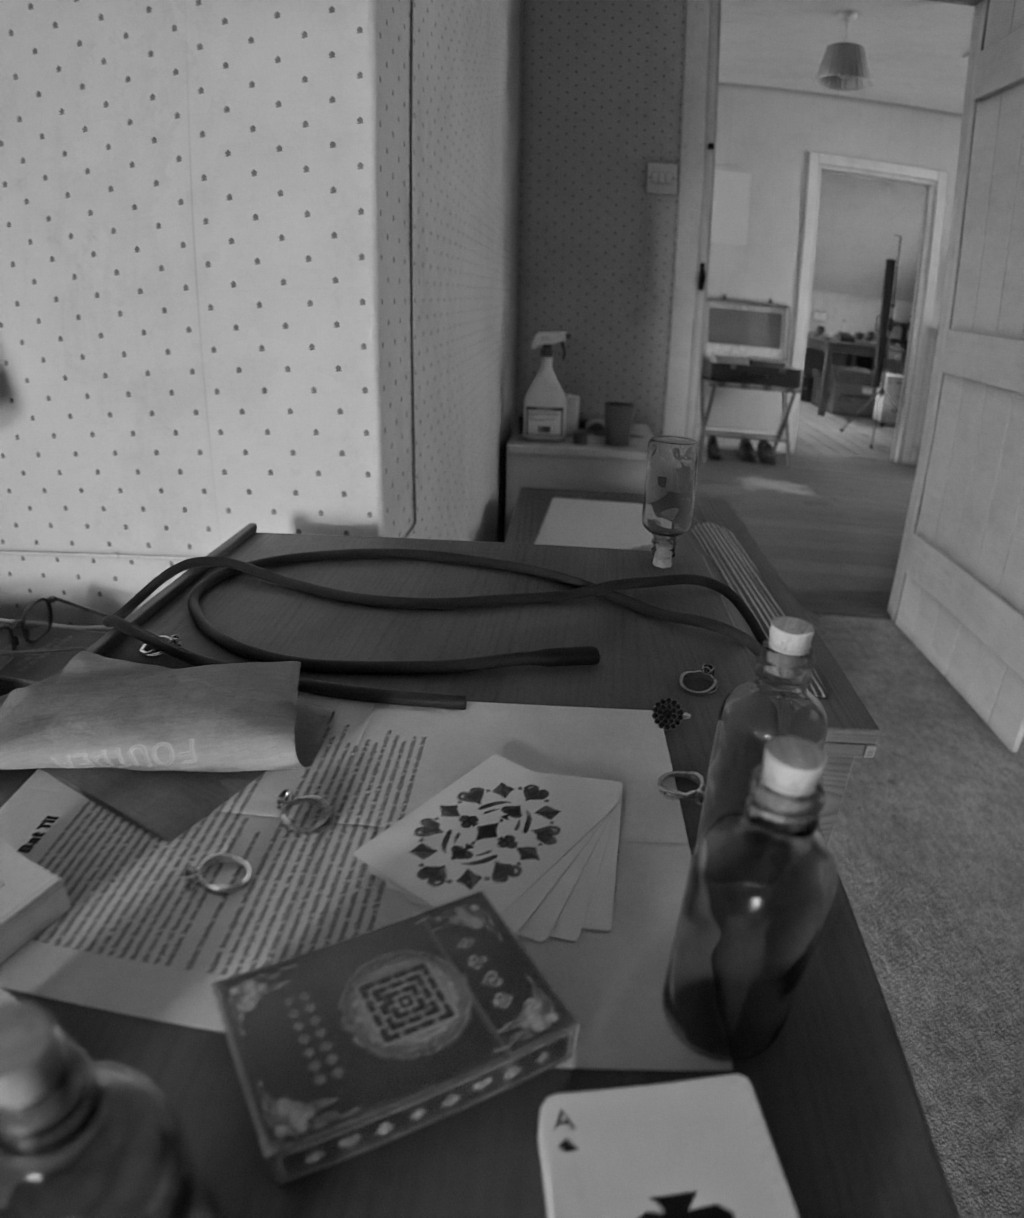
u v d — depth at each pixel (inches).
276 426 26.80
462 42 36.23
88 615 31.07
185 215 23.83
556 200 76.57
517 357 84.35
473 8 38.84
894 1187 6.37
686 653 17.83
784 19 114.66
